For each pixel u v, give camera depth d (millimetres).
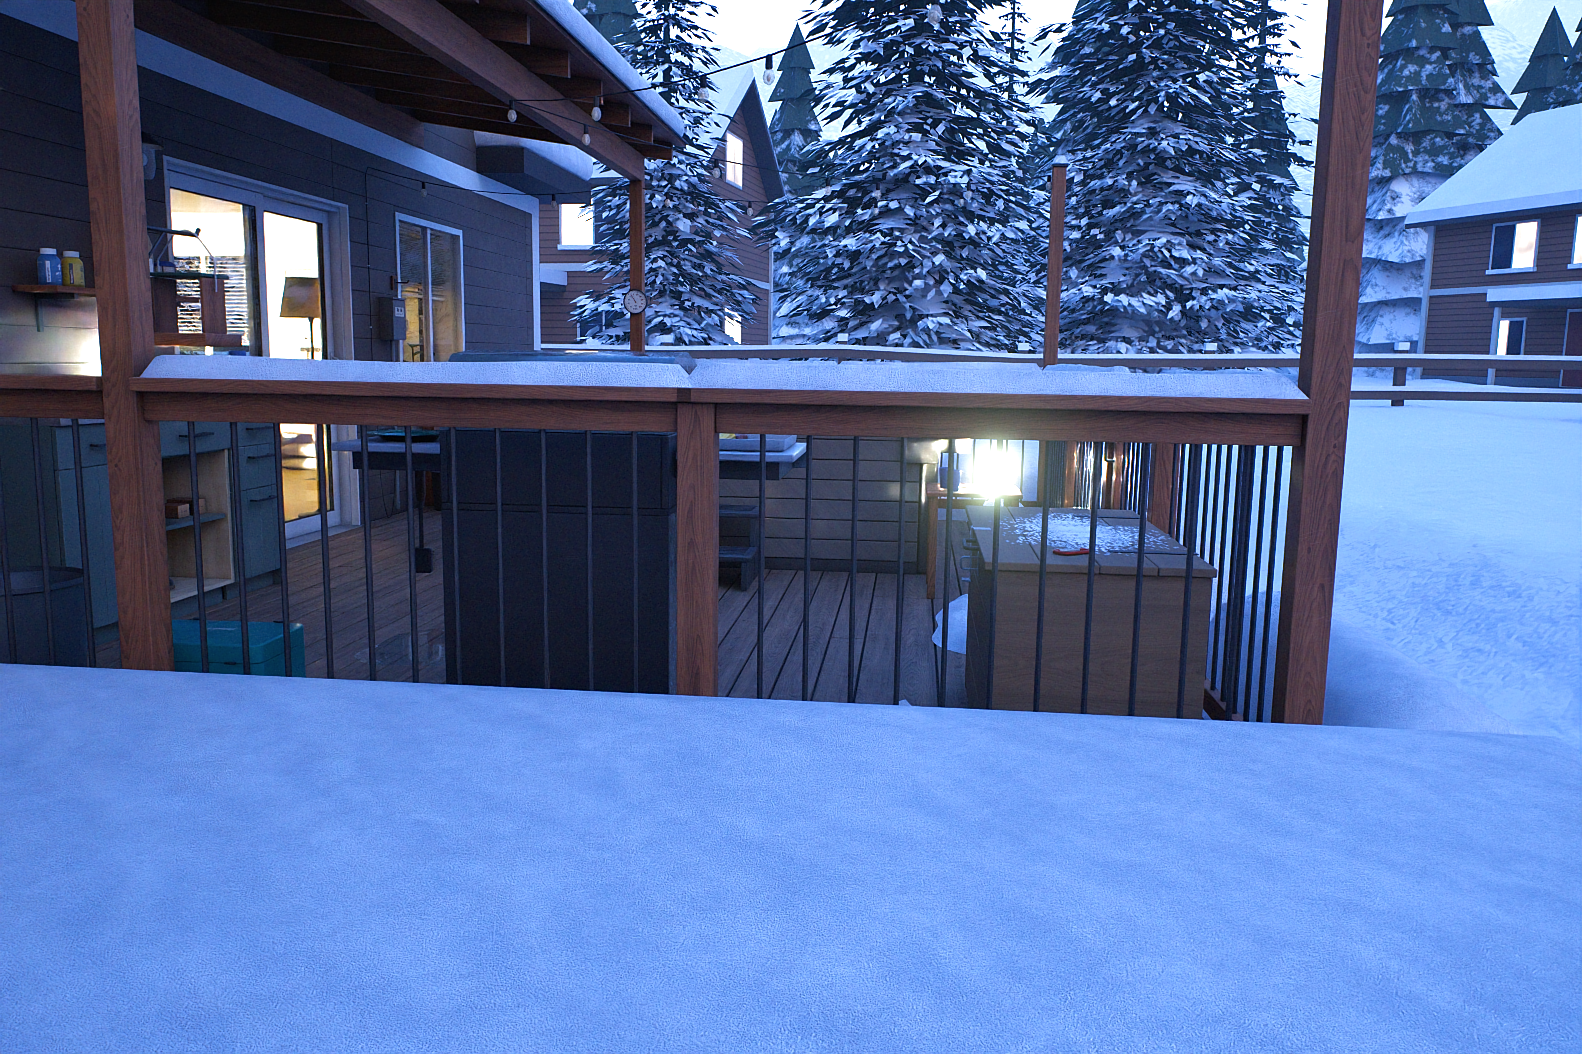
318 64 6953
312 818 1839
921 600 5549
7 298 4633
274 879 1626
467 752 2153
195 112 5793
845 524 6210
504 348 10247
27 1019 1279
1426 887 1657
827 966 1416
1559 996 1374
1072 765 2134
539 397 2787
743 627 4940
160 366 2906
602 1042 1253
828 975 1396
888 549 6204
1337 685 3076
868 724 2355
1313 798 1990
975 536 3349
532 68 5736
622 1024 1287
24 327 4726
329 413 2901
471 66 5025
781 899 1589
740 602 5440
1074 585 2910
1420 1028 1304
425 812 1870
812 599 5593
